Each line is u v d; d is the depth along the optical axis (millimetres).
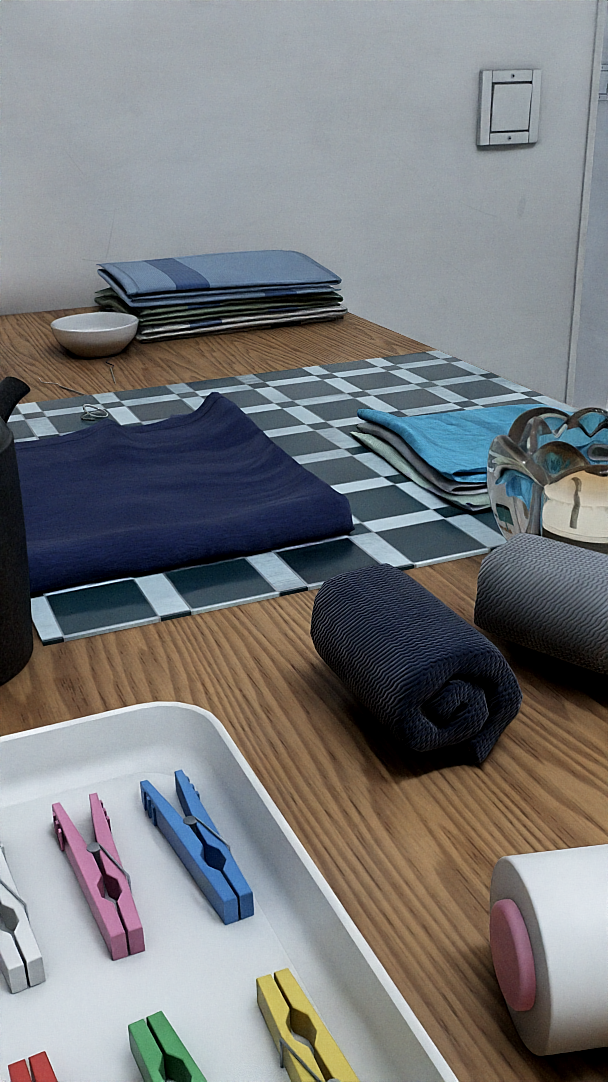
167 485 675
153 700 470
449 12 1311
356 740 439
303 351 1043
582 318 3207
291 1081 286
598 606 444
